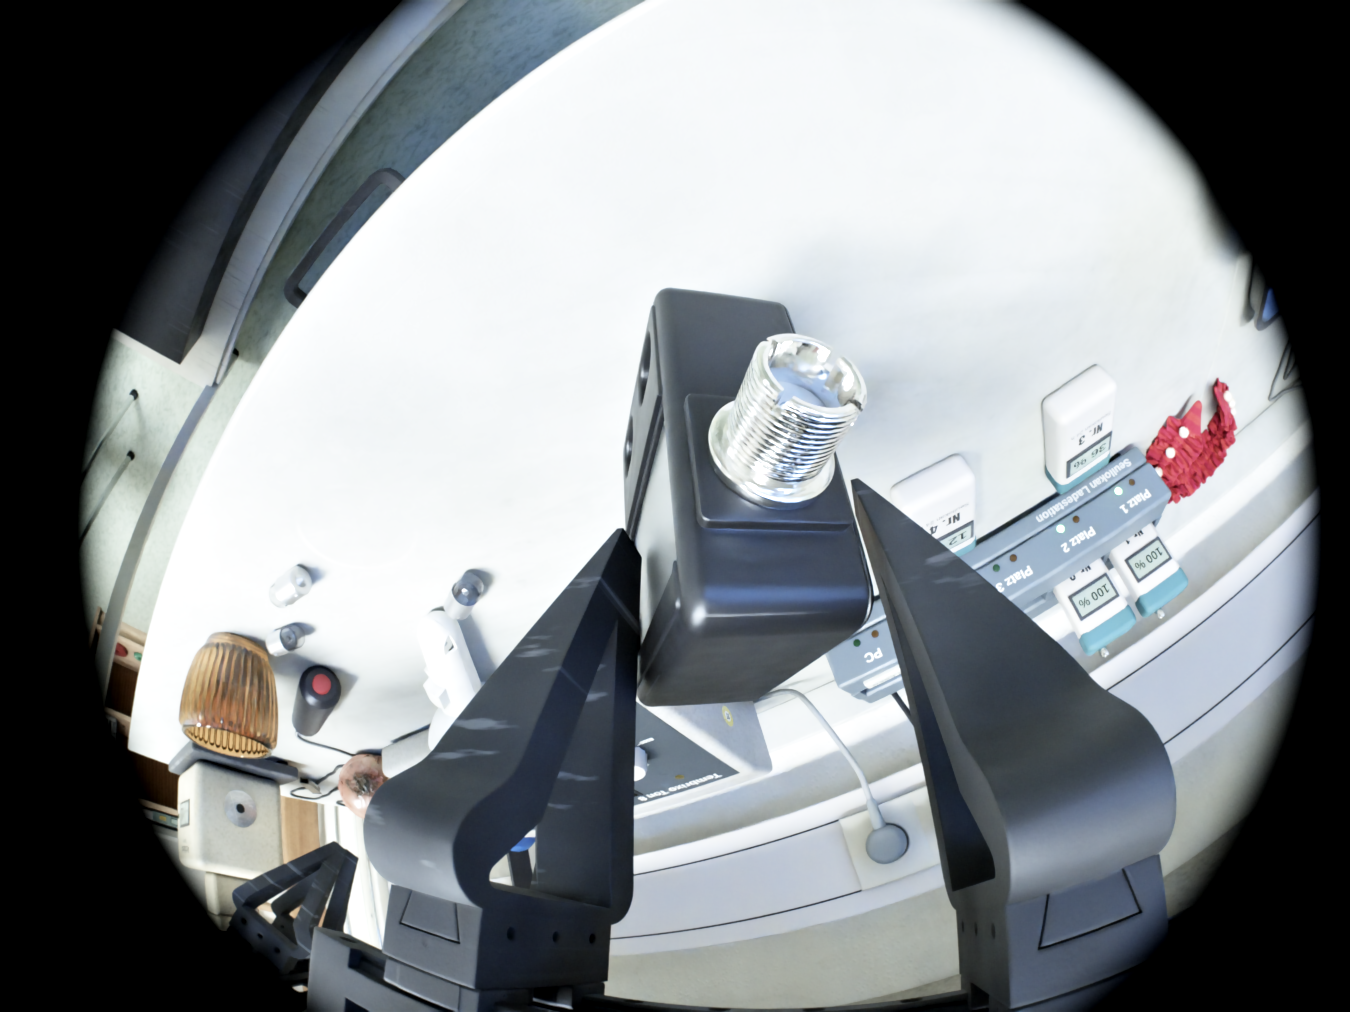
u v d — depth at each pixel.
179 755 0.353
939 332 0.206
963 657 0.059
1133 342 0.234
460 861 0.052
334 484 0.187
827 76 0.111
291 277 0.285
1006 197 0.152
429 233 0.125
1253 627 0.302
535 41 0.582
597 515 0.250
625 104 0.111
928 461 0.282
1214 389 0.276
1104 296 0.201
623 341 0.178
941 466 0.278
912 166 0.140
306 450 0.169
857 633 0.403
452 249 0.132
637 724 0.363
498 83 0.629
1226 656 0.313
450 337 0.156
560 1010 0.061
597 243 0.145
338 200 0.690
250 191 0.452
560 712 0.079
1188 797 0.319
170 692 0.275
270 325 0.822
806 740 0.577
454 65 0.571
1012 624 0.060
